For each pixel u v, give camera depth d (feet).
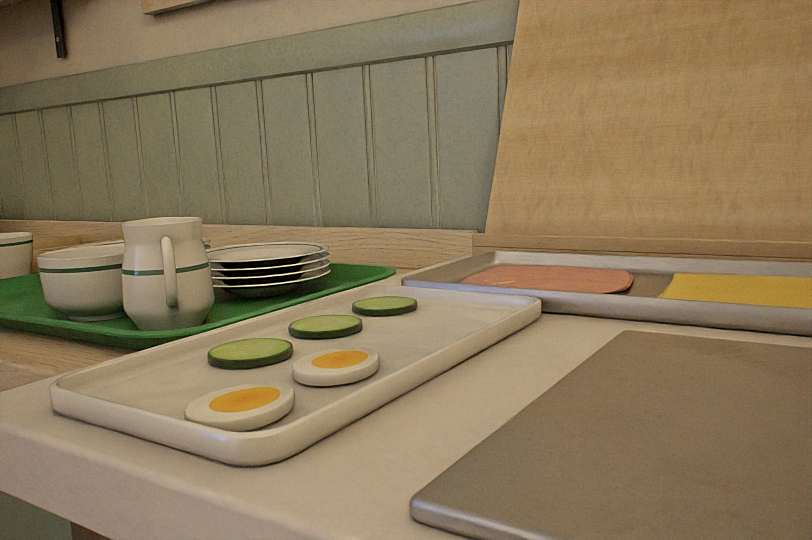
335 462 0.745
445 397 0.930
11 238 2.811
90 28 3.859
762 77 1.871
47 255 2.128
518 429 0.745
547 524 0.553
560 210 2.095
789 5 1.877
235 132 3.347
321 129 3.050
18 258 2.849
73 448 0.824
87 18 3.860
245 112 3.290
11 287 2.630
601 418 0.765
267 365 1.081
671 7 2.056
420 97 2.747
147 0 3.463
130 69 3.680
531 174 2.175
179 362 1.119
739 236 1.809
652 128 2.001
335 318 1.315
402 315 1.383
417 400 0.923
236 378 1.023
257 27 3.177
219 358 1.077
